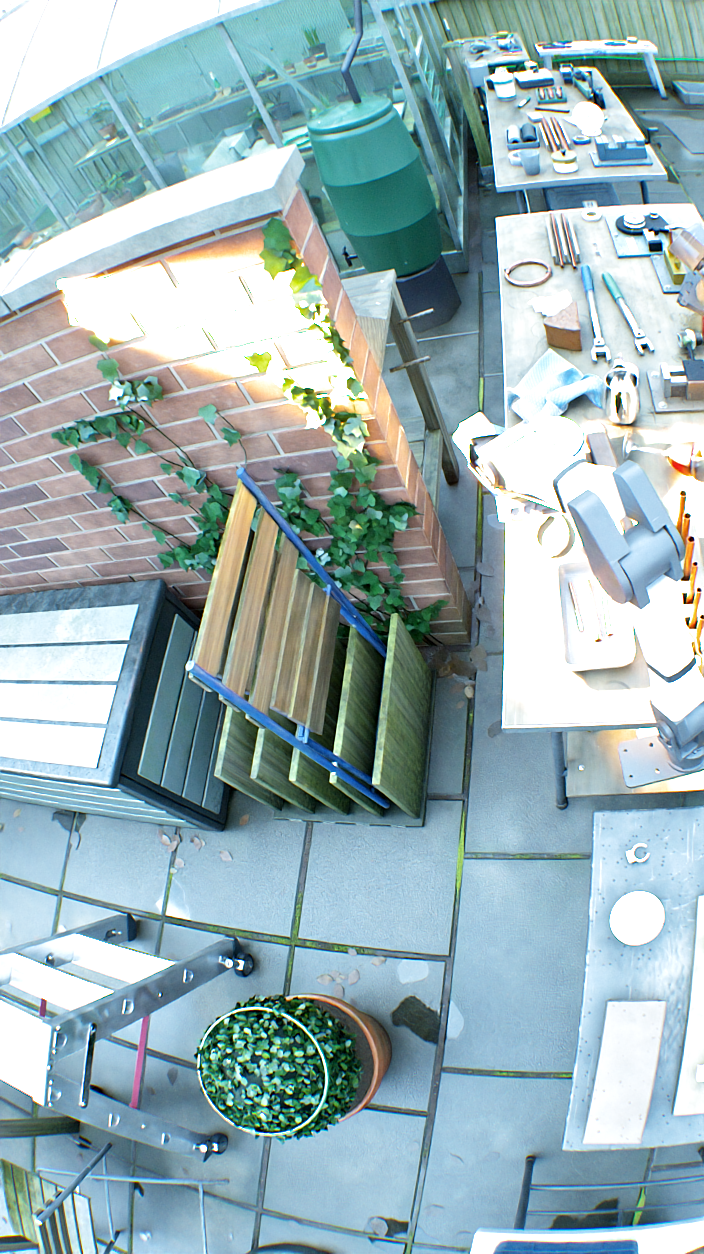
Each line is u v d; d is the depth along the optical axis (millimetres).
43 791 1898
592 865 921
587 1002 820
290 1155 1447
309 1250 1232
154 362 1189
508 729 1028
